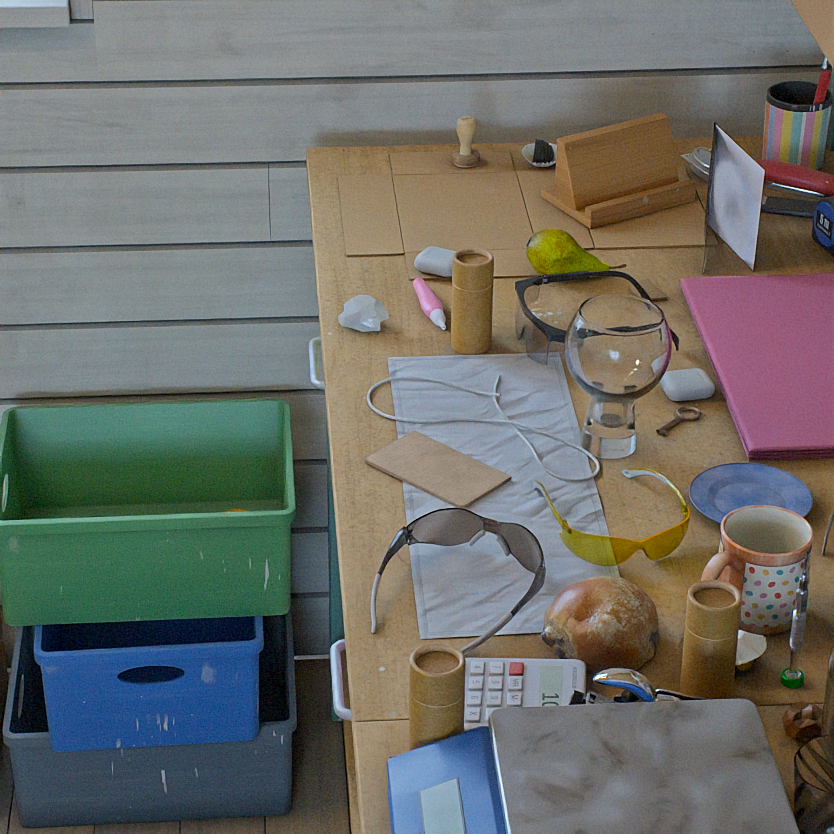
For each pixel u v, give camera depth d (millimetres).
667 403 2332
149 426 3105
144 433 3110
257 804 3097
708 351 2419
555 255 2542
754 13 2938
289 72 2930
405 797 1726
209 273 3073
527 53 2942
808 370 2366
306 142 2983
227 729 2971
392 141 2992
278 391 3184
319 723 3289
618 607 1915
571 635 1917
